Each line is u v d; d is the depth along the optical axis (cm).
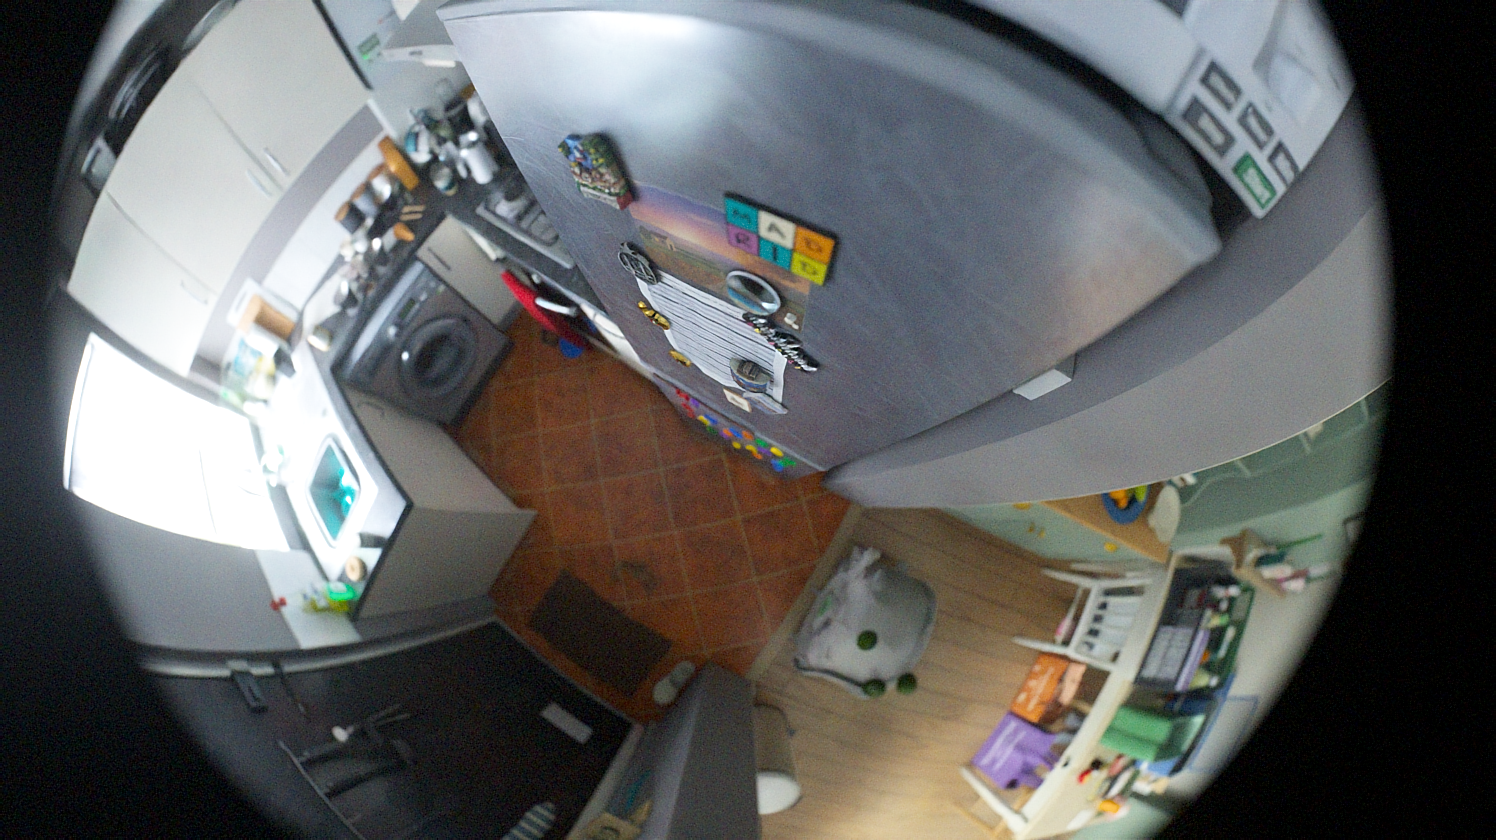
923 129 13.8
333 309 114.5
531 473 171.2
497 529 134.2
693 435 177.7
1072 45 9.6
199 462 41.2
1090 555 92.8
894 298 24.2
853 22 11.7
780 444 89.7
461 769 40.9
